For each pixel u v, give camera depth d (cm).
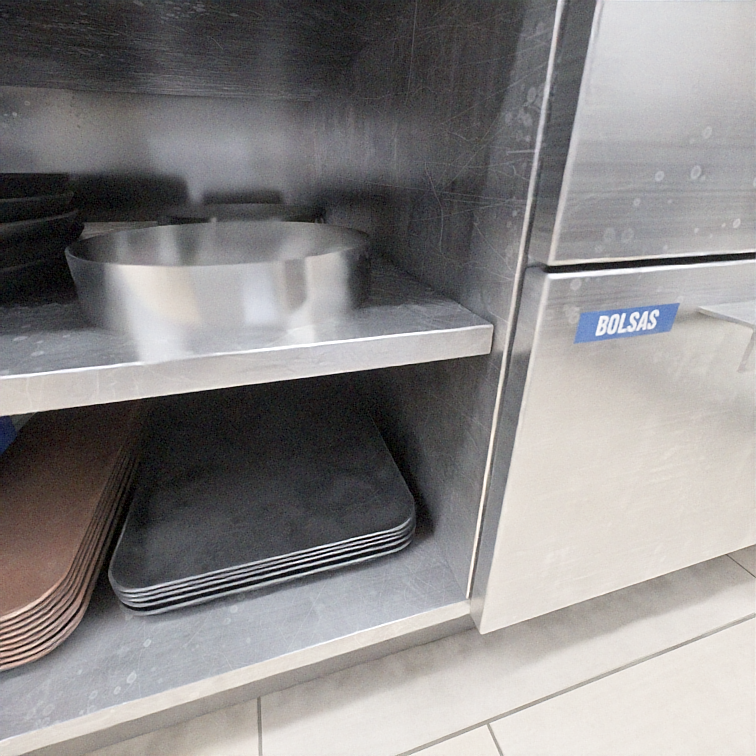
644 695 41.0
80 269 22.4
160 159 70.6
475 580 31.8
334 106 57.6
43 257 31.4
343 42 39.7
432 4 27.5
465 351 24.6
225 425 51.4
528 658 44.0
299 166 77.3
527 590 31.4
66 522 34.8
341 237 36.1
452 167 27.4
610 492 29.2
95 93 64.7
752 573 53.6
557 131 18.3
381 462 44.2
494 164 22.8
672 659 44.0
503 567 29.2
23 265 28.7
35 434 46.3
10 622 26.0
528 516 27.5
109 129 67.0
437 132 28.9
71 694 27.3
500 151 22.2
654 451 28.7
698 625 47.3
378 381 51.9
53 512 35.8
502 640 45.7
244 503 39.4
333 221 67.5
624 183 19.1
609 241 20.2
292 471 43.6
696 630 46.8
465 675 42.5
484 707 40.0
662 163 19.2
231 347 21.1
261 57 45.1
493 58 21.8
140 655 29.5
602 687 41.6
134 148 69.0
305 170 77.9
